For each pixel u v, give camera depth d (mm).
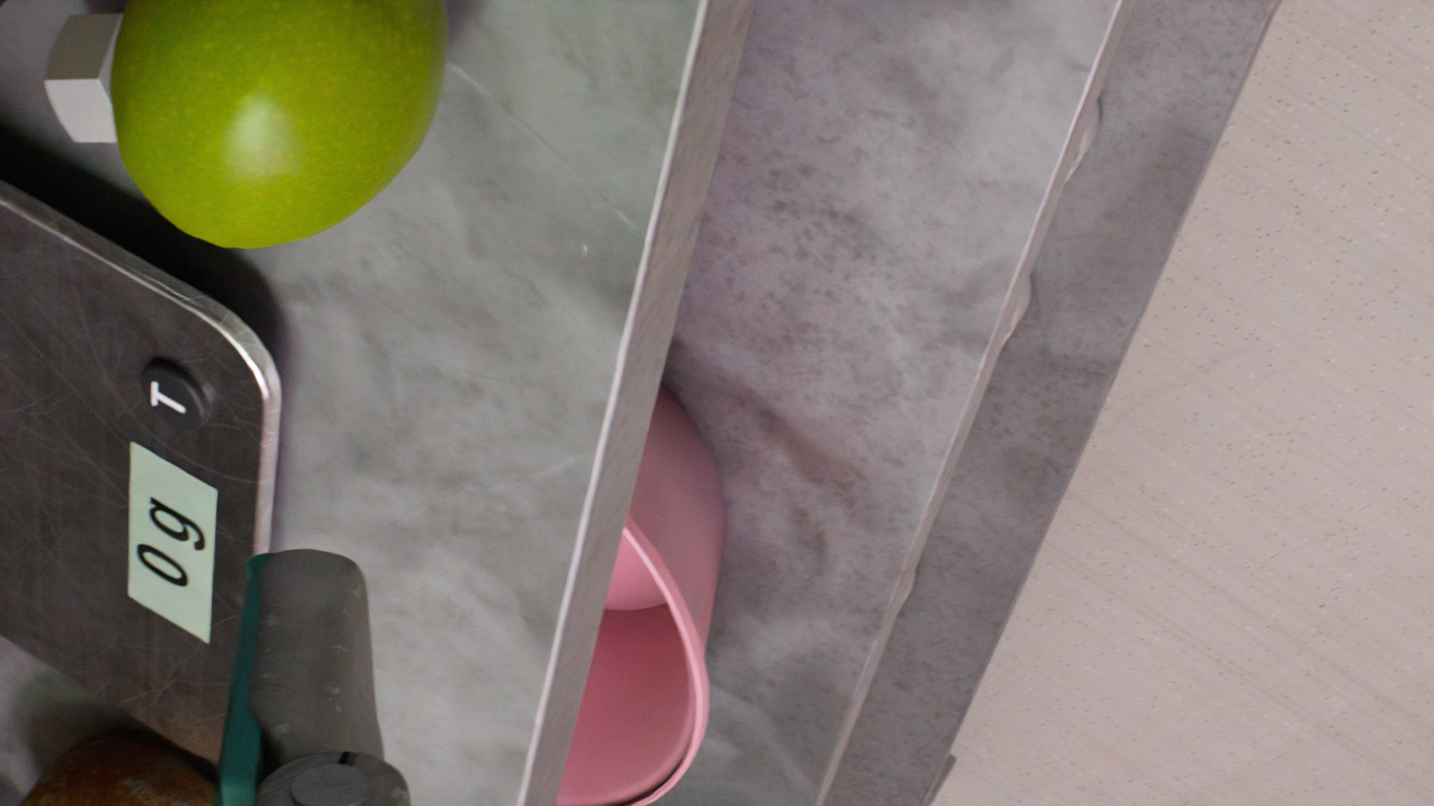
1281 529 1851
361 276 553
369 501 604
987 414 1774
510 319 539
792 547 1190
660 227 503
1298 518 1836
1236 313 1747
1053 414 1744
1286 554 1863
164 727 682
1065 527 1956
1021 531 1830
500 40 489
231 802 258
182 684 663
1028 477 1793
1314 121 1619
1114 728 2072
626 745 1220
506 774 649
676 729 1172
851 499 1150
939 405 1087
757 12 1000
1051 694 2083
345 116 450
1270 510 1844
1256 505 1848
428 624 624
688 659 1118
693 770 1340
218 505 602
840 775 2112
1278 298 1722
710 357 1136
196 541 616
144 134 456
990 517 1836
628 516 1073
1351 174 1631
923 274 1045
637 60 476
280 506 623
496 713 634
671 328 551
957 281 1038
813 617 1214
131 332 575
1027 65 954
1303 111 1619
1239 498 1852
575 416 548
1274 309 1729
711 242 1091
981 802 2215
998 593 1882
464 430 570
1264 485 1832
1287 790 2020
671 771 1175
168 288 560
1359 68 1579
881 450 1121
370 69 449
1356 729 1941
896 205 1028
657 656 1237
